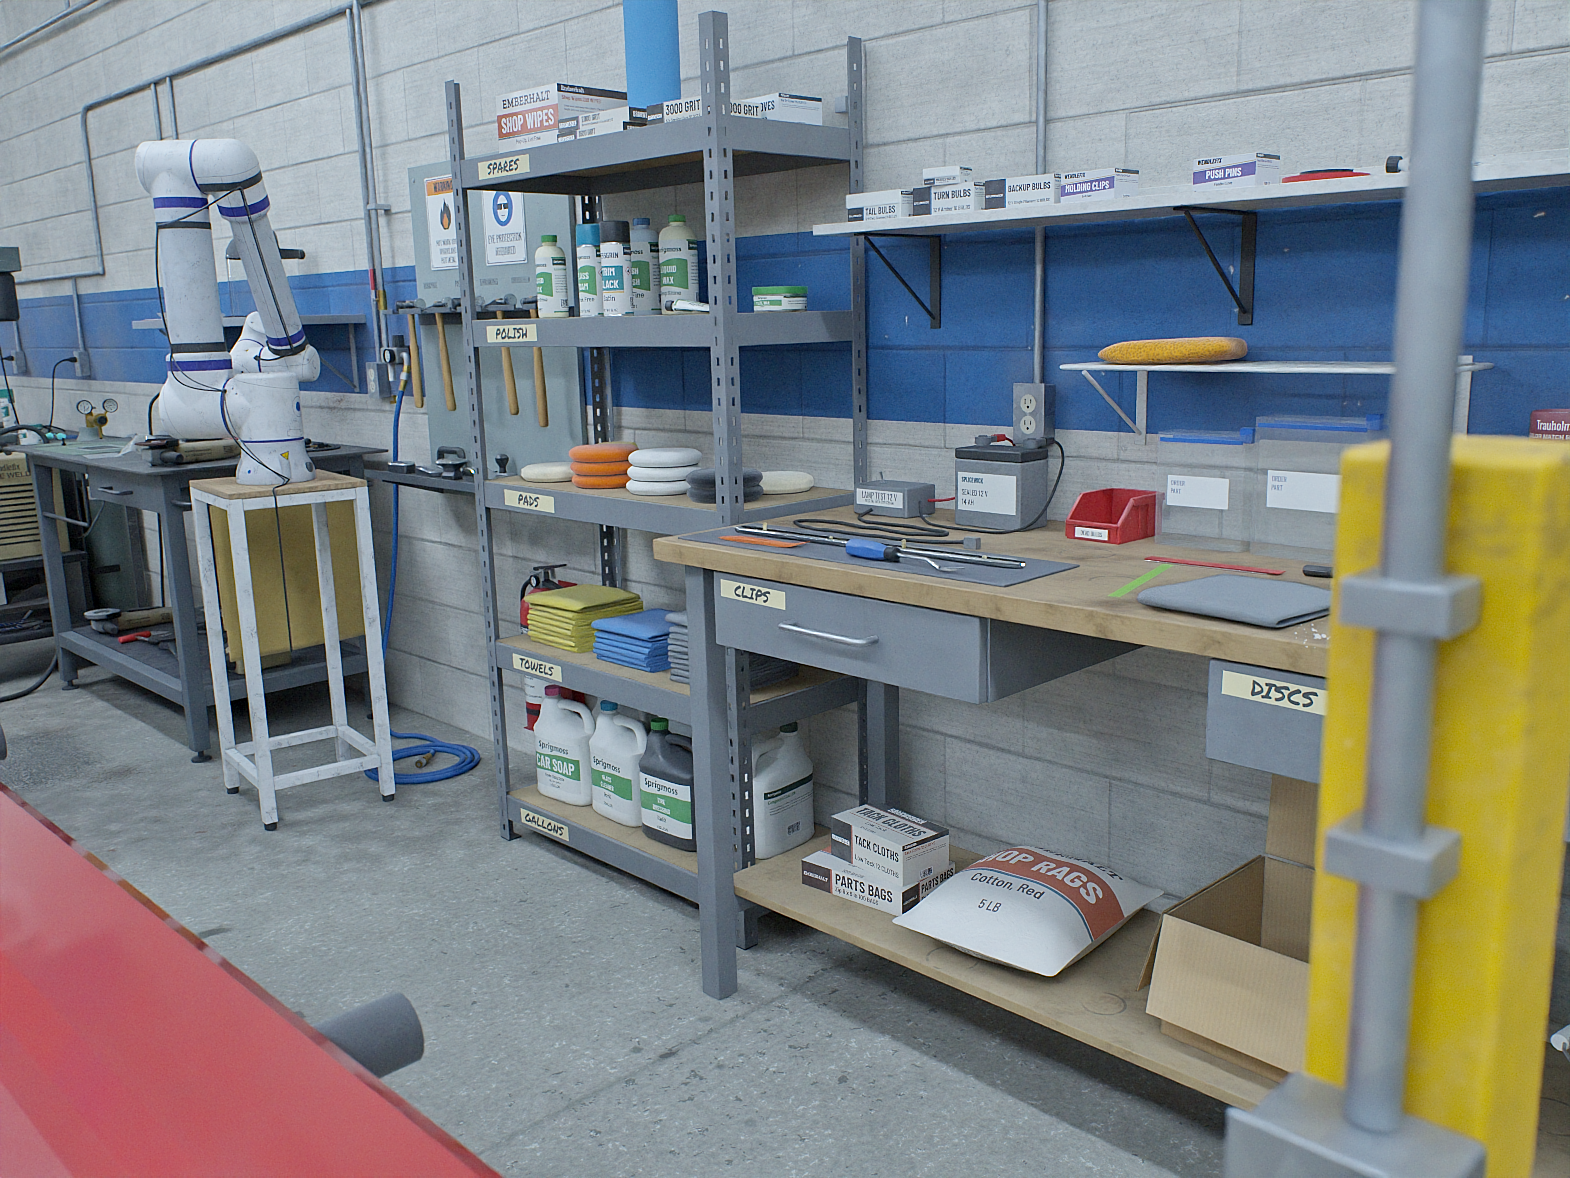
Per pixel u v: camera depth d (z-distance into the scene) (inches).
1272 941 85.28
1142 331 92.32
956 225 91.80
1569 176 65.73
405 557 172.45
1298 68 81.89
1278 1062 71.21
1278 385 86.05
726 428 99.85
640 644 116.54
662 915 115.36
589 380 138.29
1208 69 85.94
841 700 113.20
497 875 124.56
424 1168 25.57
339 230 170.80
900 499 101.20
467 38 143.84
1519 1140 17.70
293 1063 29.32
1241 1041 72.81
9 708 184.20
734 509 101.44
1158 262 90.62
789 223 114.45
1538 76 72.82
